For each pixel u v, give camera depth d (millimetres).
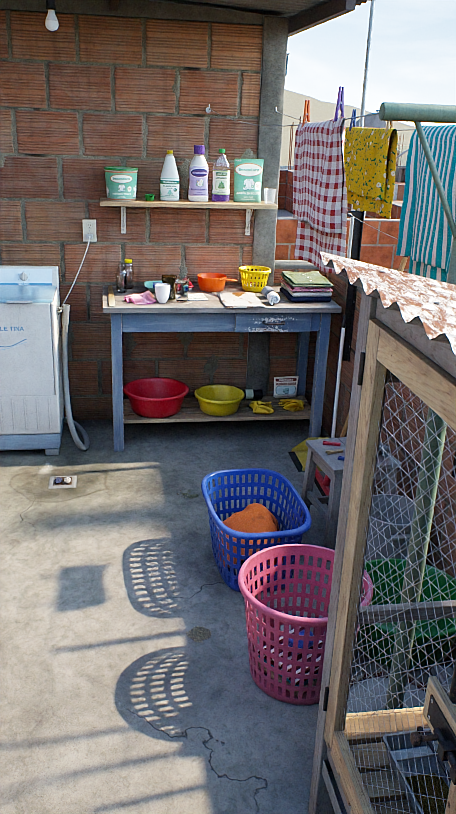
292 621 2137
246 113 3897
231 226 4101
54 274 3932
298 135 2021
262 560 2464
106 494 3544
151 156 3905
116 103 3782
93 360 4267
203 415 4095
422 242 2041
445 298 1143
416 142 2093
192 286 4038
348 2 2983
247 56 3794
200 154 3822
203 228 4083
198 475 3769
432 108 1372
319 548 2494
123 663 2460
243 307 3749
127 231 4029
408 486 3165
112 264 4080
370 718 1668
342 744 1517
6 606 2719
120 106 3790
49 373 3735
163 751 2127
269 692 2331
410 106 1365
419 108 1367
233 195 4040
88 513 3370
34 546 3100
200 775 2054
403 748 1556
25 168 3830
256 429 4351
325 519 3075
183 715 2257
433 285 1290
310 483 3232
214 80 3814
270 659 2267
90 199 3938
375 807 1352
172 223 4047
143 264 4106
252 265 4191
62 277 4074
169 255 4108
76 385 4303
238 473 3154
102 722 2219
